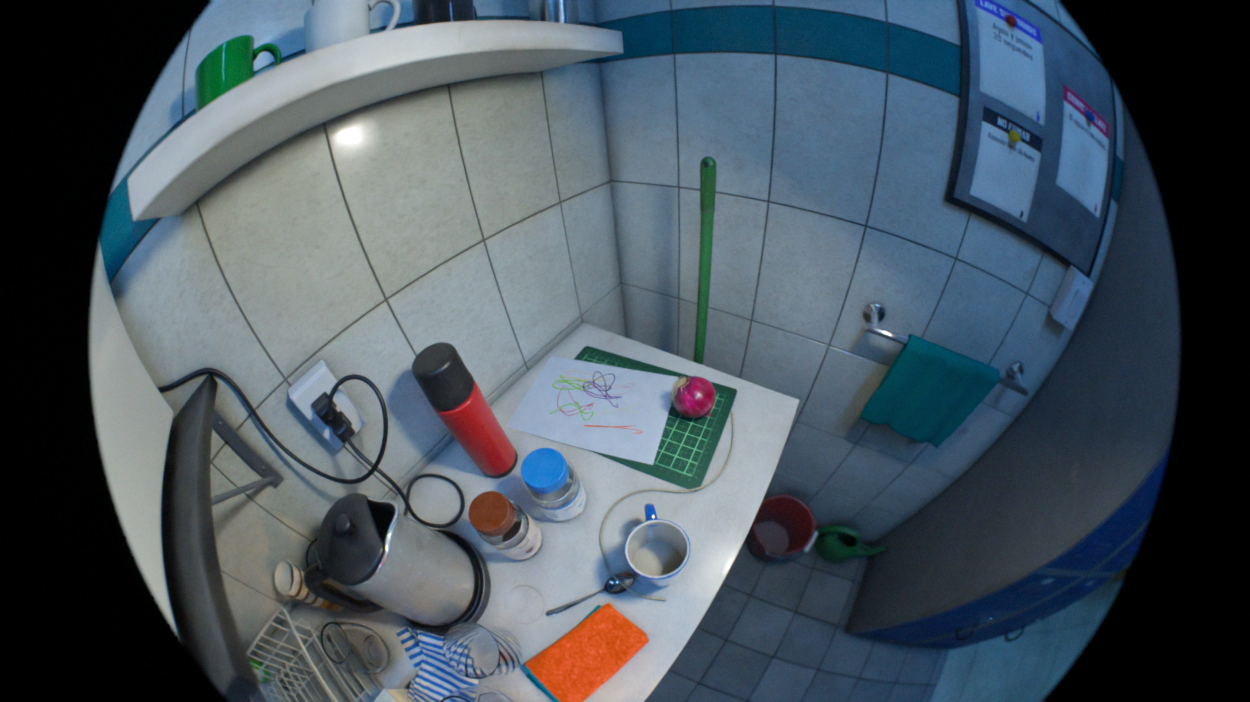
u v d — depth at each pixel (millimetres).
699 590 380
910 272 503
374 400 431
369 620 297
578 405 655
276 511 268
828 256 595
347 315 361
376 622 298
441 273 485
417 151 368
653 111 603
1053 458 257
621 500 499
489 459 494
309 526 325
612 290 942
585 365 740
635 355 759
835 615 841
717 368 959
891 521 896
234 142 88
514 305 650
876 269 547
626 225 832
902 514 846
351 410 366
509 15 359
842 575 964
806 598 928
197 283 140
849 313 635
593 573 410
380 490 462
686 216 726
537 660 292
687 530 454
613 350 776
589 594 384
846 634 765
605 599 378
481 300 575
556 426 618
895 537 859
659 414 626
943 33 198
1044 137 163
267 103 89
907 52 270
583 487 522
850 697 538
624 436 593
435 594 286
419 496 499
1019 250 318
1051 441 280
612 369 726
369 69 151
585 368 733
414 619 274
